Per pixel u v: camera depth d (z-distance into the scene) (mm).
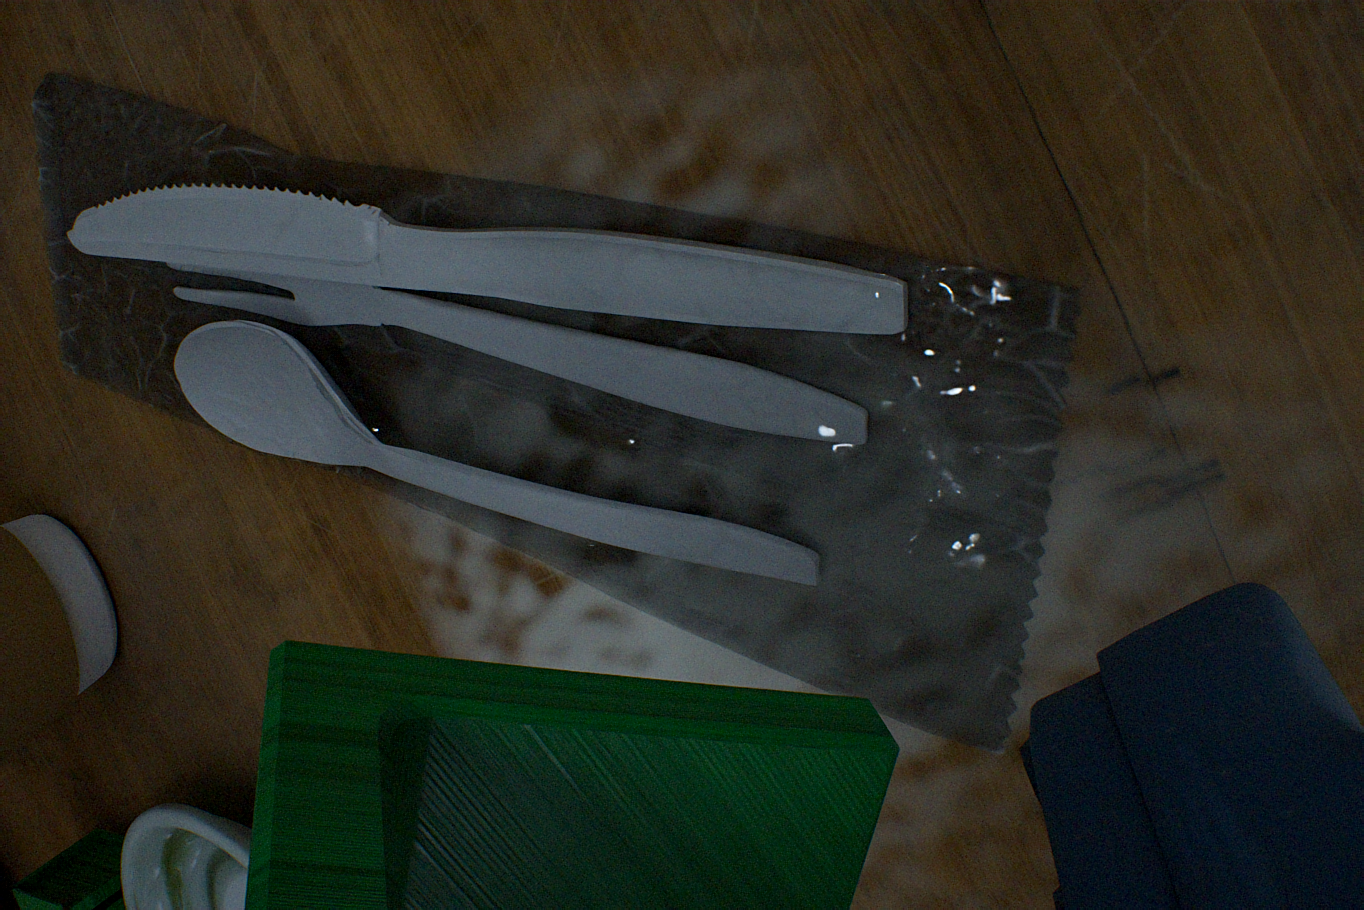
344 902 56
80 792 369
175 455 282
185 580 296
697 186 187
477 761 76
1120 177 153
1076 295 161
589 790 78
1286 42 137
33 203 285
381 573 254
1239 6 139
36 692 294
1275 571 157
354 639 266
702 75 180
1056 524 171
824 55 169
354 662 76
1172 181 149
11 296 303
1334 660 156
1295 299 146
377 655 77
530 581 231
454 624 246
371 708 72
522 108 199
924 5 160
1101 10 148
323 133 225
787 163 177
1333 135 137
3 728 287
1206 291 151
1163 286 154
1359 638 153
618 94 189
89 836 352
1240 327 150
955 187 165
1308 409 148
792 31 171
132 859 311
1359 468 147
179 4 236
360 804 63
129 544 306
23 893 327
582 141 195
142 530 300
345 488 252
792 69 172
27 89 273
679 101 184
